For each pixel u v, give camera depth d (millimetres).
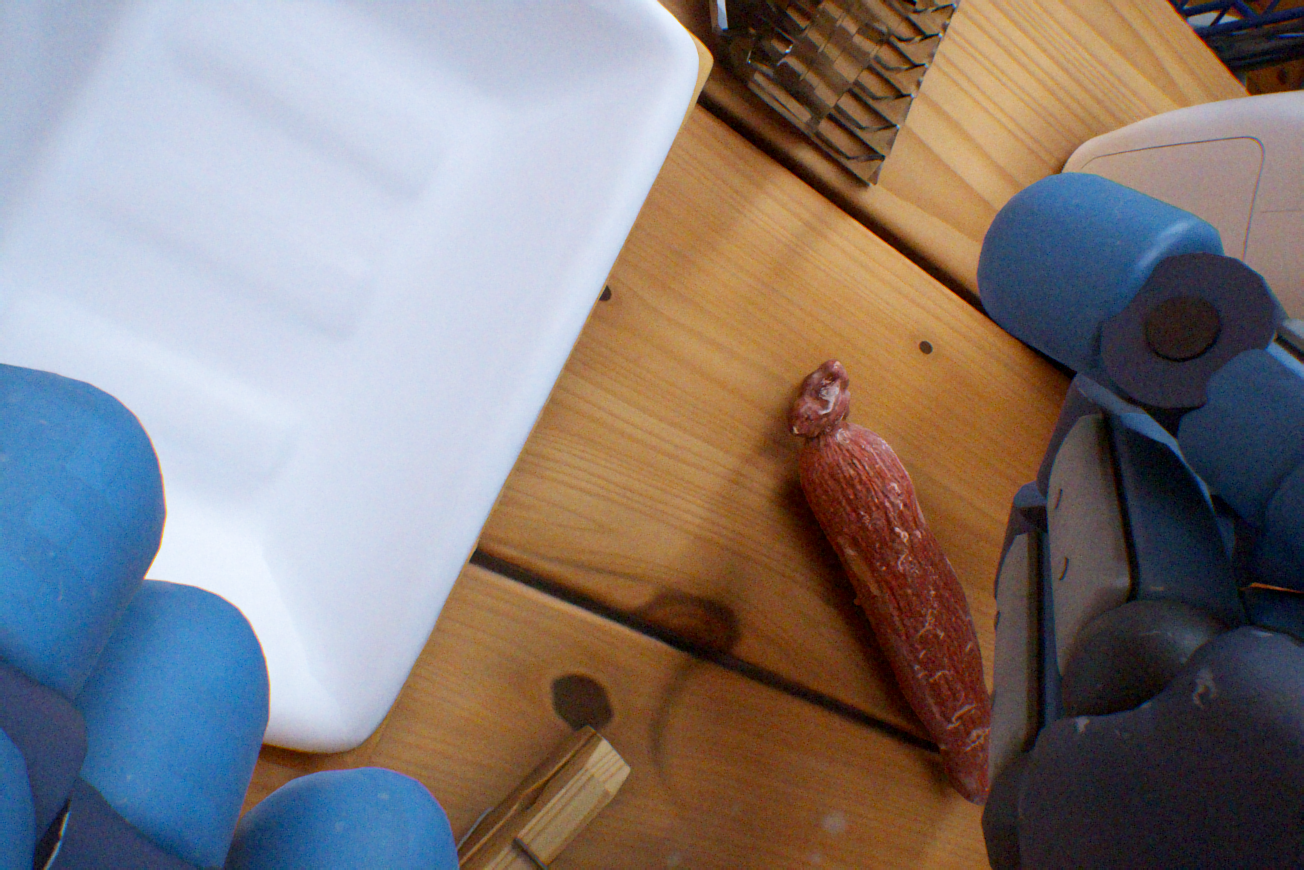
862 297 235
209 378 149
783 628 234
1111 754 73
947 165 243
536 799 204
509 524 200
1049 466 114
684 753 225
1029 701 96
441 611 156
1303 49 1029
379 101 156
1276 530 82
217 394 148
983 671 266
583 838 215
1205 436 86
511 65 158
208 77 145
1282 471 80
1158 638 77
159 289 146
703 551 222
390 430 152
